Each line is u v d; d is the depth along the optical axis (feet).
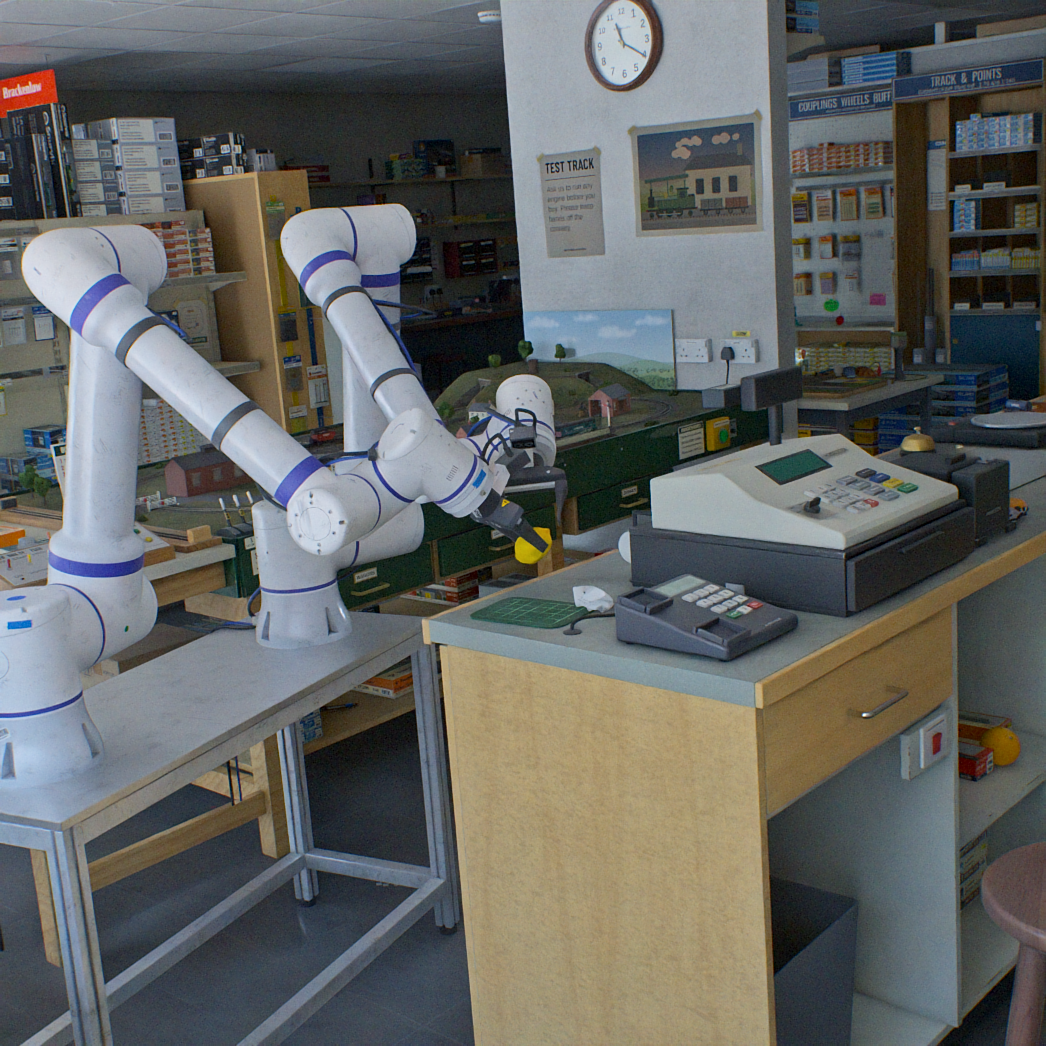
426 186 34.042
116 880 10.815
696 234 17.016
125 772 7.528
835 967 7.579
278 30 21.149
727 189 16.598
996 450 10.950
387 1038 9.168
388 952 10.230
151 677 9.112
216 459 13.411
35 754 7.444
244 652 9.490
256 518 9.479
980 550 8.144
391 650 9.521
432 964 10.019
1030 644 9.502
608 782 6.970
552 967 7.531
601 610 7.519
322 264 8.779
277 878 10.598
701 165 16.767
